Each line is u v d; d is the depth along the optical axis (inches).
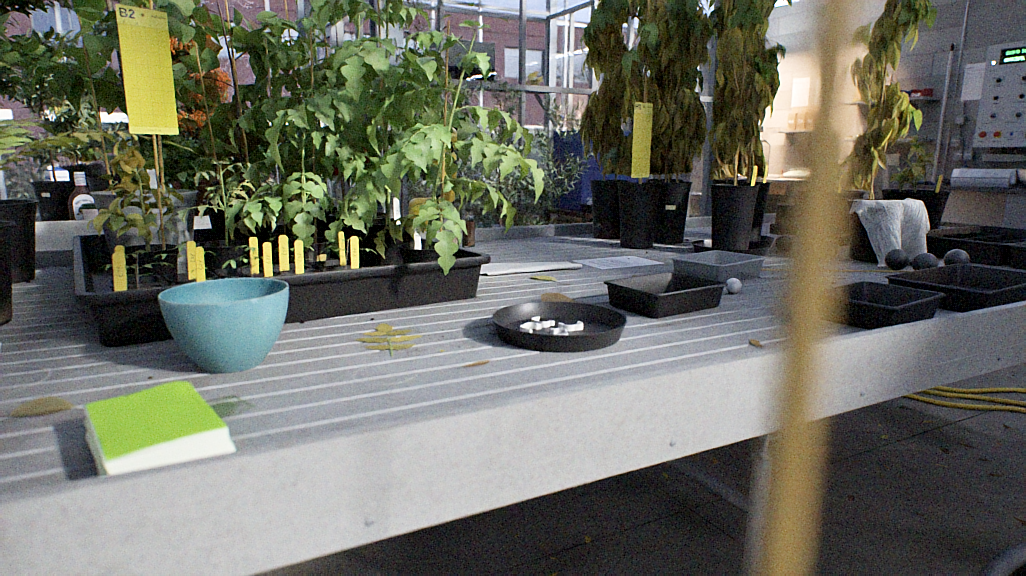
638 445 33.04
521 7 182.46
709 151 224.65
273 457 24.27
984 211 213.41
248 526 24.32
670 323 49.99
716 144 82.21
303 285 48.71
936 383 45.51
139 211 62.73
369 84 65.51
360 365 39.65
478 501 29.04
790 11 274.46
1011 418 106.65
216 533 23.81
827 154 3.57
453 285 56.44
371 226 60.23
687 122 90.49
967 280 65.08
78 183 109.84
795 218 3.72
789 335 3.81
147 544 22.75
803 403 3.82
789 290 3.79
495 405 28.80
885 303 54.91
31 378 36.87
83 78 65.95
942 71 223.13
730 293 61.08
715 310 54.31
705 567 67.45
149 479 22.37
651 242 90.34
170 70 53.78
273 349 42.64
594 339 42.33
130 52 51.13
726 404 35.59
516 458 29.58
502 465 29.28
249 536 24.41
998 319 47.90
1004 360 49.53
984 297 52.37
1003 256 77.63
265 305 36.81
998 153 210.31
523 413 29.28
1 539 20.64
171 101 54.18
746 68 81.20
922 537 73.06
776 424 3.93
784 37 278.28
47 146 48.81
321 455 25.14
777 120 285.39
